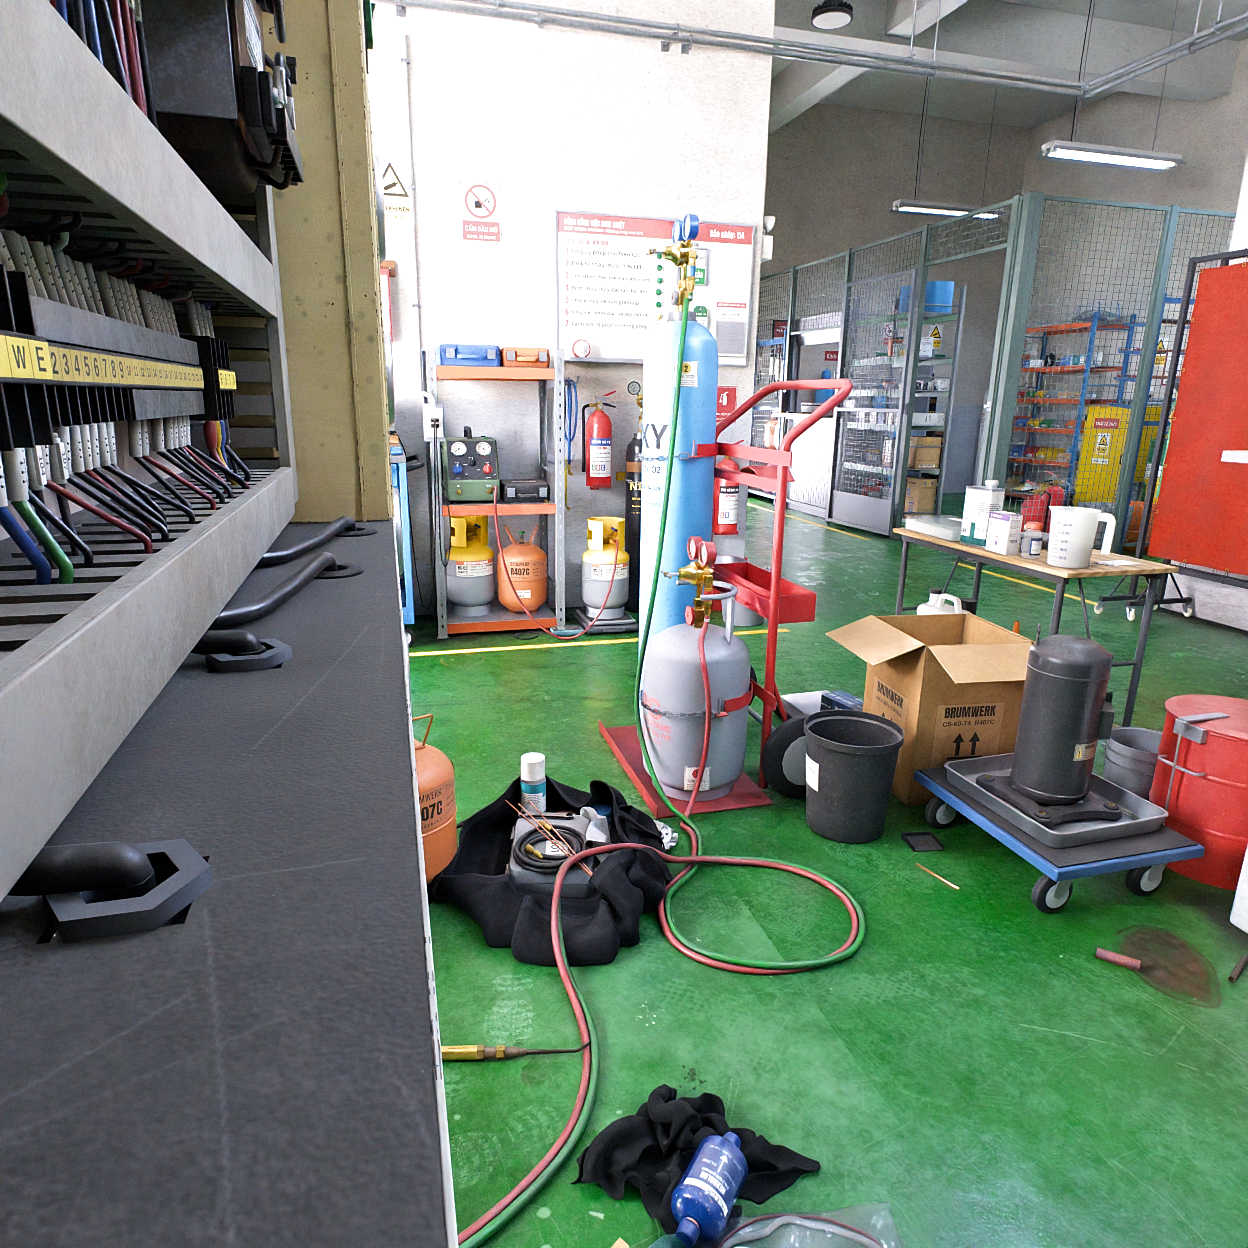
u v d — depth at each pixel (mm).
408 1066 110
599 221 3931
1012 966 1637
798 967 1596
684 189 4016
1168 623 4260
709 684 2136
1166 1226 1121
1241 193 4050
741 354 4265
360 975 127
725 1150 1136
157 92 352
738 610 4056
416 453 3997
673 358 2288
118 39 305
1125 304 8392
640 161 3928
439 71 3610
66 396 229
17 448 195
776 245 9033
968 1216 1131
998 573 5465
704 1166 1113
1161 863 1787
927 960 1651
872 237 9304
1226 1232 1114
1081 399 8391
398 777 193
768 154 8759
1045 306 9400
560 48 3714
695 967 1620
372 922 139
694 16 3829
